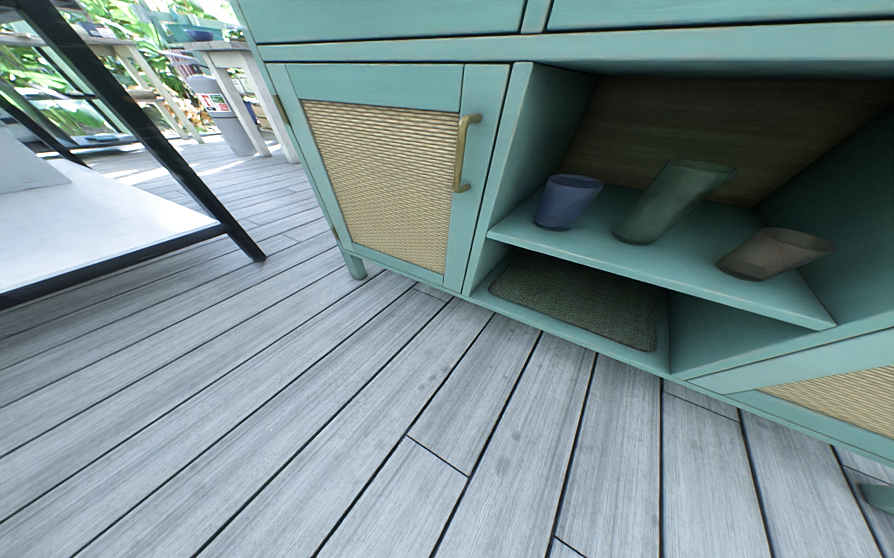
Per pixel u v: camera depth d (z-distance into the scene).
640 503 0.408
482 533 0.376
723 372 0.364
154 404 0.509
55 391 0.524
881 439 0.317
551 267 0.655
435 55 0.252
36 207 0.767
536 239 0.372
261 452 0.449
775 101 0.394
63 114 2.718
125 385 0.538
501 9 0.205
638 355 0.454
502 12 0.206
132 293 0.762
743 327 0.349
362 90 0.320
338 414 0.504
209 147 2.293
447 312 0.734
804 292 0.289
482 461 0.447
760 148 0.437
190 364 0.581
